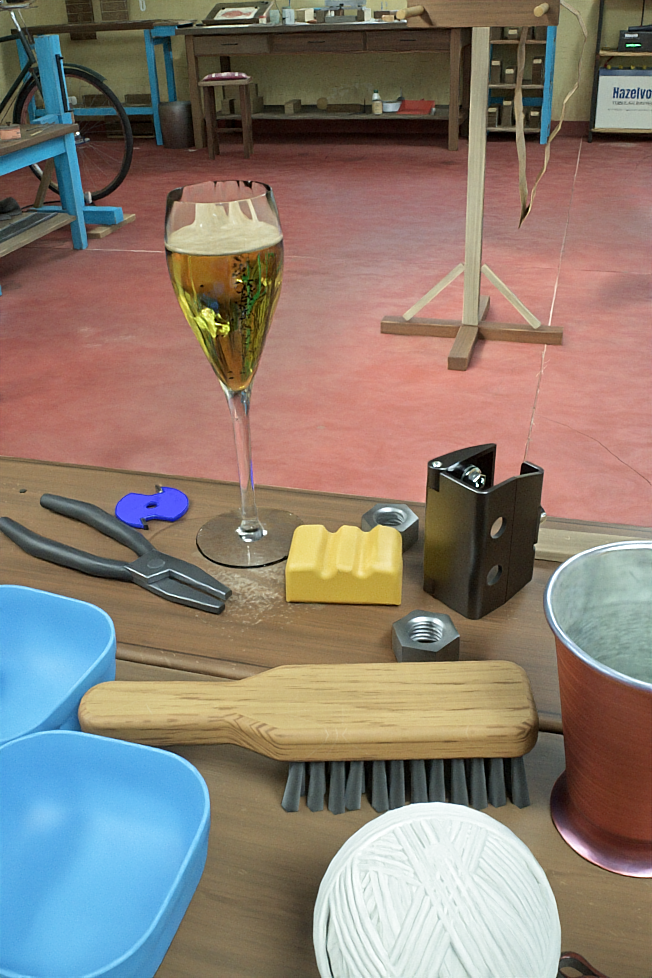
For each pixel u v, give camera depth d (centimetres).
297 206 470.3
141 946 27.6
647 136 622.8
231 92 642.6
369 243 401.9
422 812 28.4
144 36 626.0
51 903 33.4
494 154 579.6
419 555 53.4
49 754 36.0
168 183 537.6
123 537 54.7
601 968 30.9
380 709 36.1
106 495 61.0
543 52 614.5
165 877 34.1
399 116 602.0
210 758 40.2
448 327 295.4
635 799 32.0
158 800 35.6
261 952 32.0
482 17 247.9
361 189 500.6
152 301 342.7
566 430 236.3
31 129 381.2
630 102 591.2
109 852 35.2
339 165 564.7
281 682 37.7
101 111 663.3
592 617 35.4
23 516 59.1
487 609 48.1
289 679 37.8
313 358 286.1
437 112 610.5
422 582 51.1
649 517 198.3
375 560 48.3
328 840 36.2
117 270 381.2
